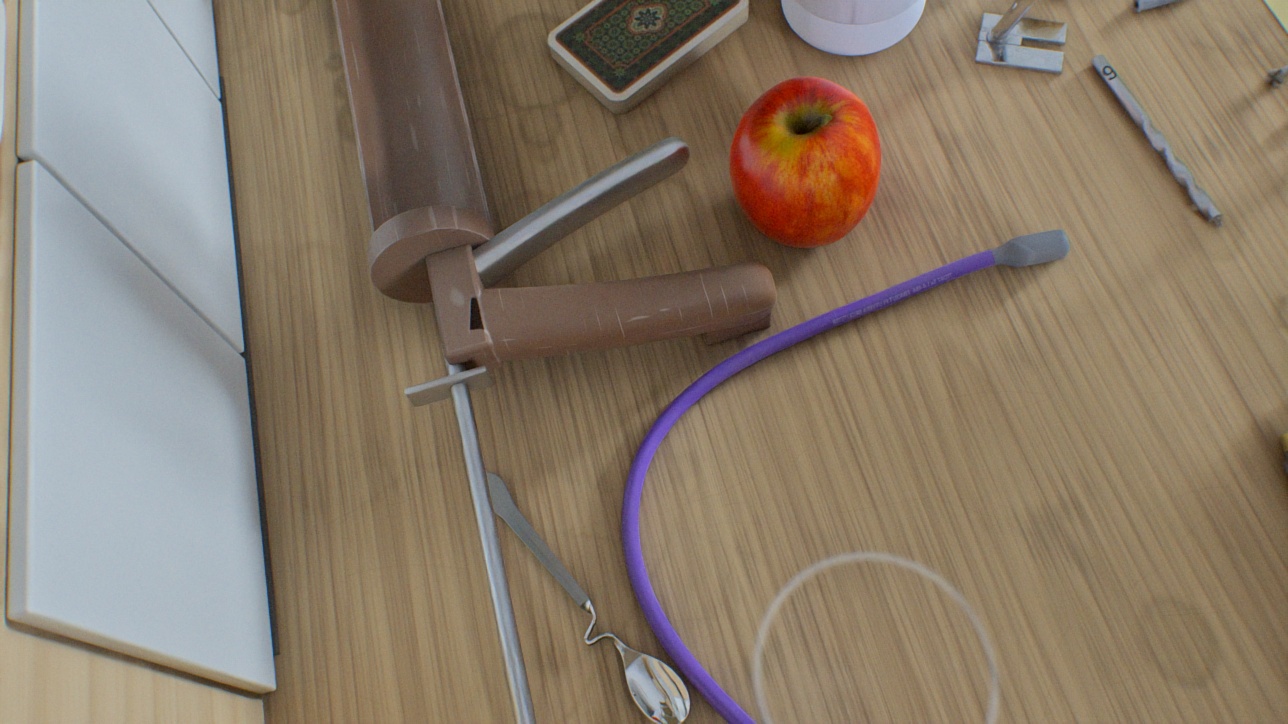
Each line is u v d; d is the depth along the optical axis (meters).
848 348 0.425
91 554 0.287
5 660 0.250
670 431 0.417
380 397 0.438
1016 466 0.397
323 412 0.437
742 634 0.380
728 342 0.432
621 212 0.465
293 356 0.451
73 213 0.331
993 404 0.408
